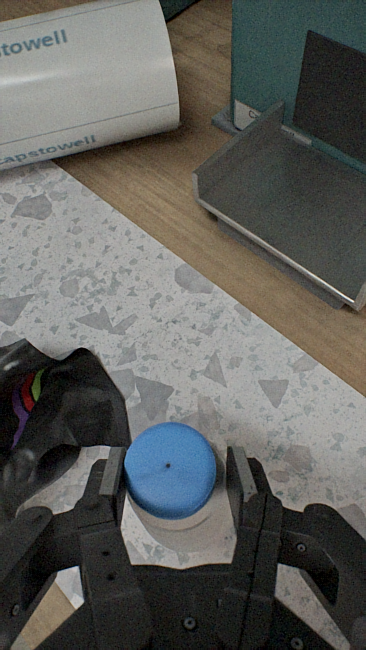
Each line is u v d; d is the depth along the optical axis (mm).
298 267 303
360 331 316
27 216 391
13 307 349
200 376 310
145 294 344
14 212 394
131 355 322
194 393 305
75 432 254
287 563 153
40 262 367
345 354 309
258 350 315
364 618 120
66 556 149
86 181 405
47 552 146
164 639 107
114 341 328
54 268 363
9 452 263
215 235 365
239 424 293
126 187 398
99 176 407
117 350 325
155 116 370
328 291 315
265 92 350
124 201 390
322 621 241
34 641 250
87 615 113
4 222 390
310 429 287
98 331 333
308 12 281
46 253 371
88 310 342
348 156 335
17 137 355
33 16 343
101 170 410
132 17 333
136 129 380
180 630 109
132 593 110
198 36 488
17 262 369
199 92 447
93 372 314
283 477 276
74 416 263
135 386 311
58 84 336
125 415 298
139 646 96
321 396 296
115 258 362
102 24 332
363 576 125
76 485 284
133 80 343
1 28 336
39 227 384
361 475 272
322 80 305
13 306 350
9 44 330
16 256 372
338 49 282
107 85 342
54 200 397
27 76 332
